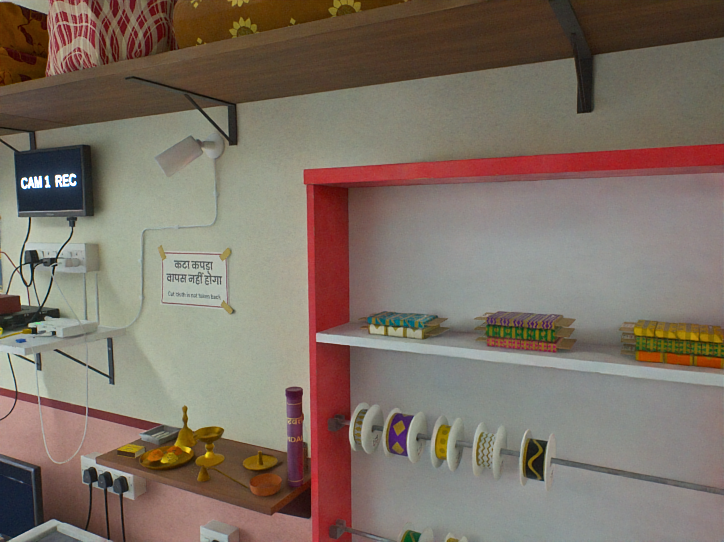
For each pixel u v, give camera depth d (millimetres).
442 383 1173
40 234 1807
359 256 1241
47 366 1848
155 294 1581
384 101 1201
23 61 1359
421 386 1196
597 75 1002
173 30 1235
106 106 1403
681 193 941
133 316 1631
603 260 1007
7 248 1899
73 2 1183
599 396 1029
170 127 1500
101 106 1403
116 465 1351
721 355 839
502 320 989
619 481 1025
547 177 984
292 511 1309
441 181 1062
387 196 1197
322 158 1286
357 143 1240
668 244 956
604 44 940
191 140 1351
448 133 1141
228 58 1002
